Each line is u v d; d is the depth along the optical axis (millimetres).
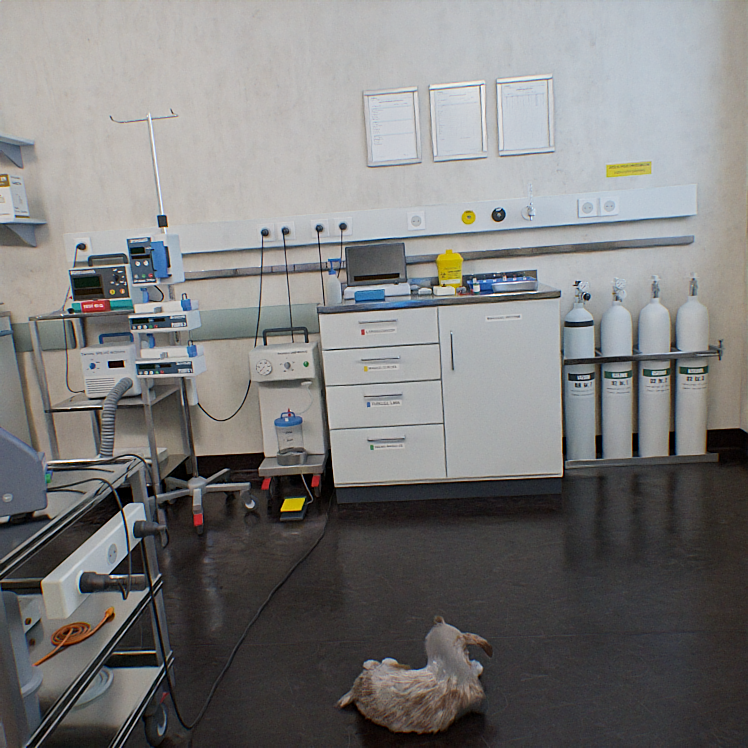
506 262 3318
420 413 2920
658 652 1843
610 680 1744
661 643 1881
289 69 3207
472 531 2685
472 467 2953
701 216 3217
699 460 3257
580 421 3282
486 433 2919
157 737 1607
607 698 1678
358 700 1648
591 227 3259
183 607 2267
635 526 2621
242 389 3533
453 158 3223
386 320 2810
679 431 3300
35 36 3252
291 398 3235
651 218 3180
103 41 3236
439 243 3321
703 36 3064
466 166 3241
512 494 3018
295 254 3377
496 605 2136
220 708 1748
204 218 3371
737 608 2022
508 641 1943
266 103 3244
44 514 1241
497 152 3220
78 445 3655
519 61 3134
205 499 3258
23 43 3262
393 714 1575
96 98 3290
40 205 3411
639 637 1916
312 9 3148
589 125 3169
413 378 2892
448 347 2856
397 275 3262
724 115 3123
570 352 3240
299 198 3322
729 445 3421
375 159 3256
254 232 3309
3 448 1196
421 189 3276
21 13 3235
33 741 1069
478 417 2907
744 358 3310
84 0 3205
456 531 2696
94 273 3233
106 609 1487
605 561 2365
